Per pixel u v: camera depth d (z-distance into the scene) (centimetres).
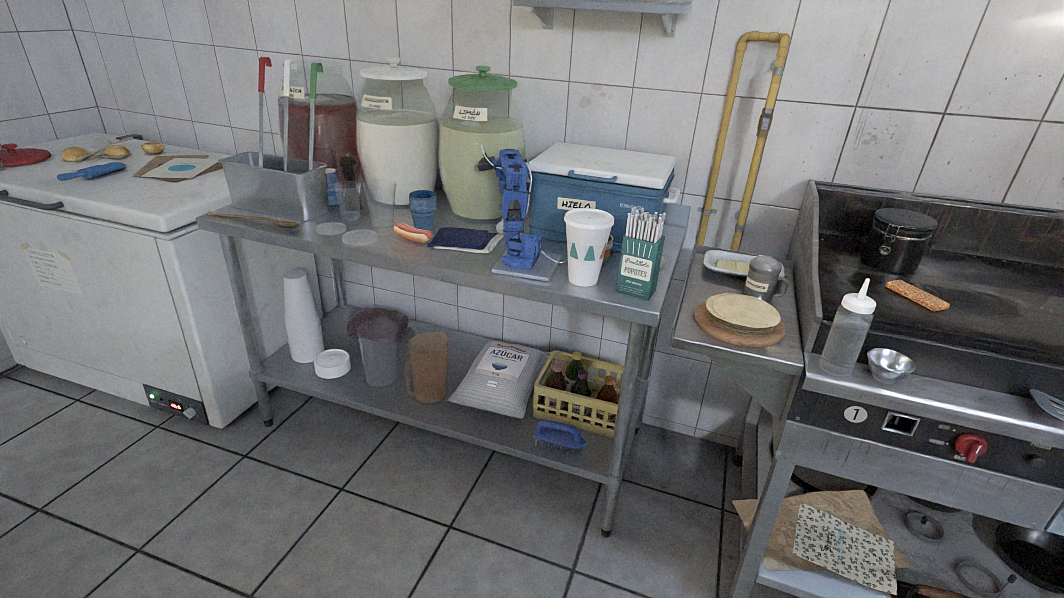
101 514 178.2
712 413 211.0
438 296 232.1
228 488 188.3
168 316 187.3
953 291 130.5
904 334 117.1
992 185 151.1
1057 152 143.8
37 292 207.4
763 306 125.7
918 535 157.7
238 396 210.1
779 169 166.7
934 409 106.2
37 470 192.8
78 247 187.4
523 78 181.1
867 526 160.2
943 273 139.1
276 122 222.1
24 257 200.4
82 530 173.1
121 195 180.6
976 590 144.3
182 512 179.6
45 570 161.7
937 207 148.0
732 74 158.5
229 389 205.2
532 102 183.4
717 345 119.6
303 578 161.4
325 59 202.7
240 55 214.4
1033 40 136.3
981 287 133.0
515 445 174.6
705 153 171.9
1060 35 134.5
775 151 165.0
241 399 211.8
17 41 221.0
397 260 153.0
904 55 145.5
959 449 110.2
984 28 138.2
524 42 176.1
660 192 150.9
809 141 161.0
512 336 227.8
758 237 177.3
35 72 228.1
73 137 236.9
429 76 191.8
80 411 218.4
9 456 197.9
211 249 185.6
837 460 122.0
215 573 162.0
